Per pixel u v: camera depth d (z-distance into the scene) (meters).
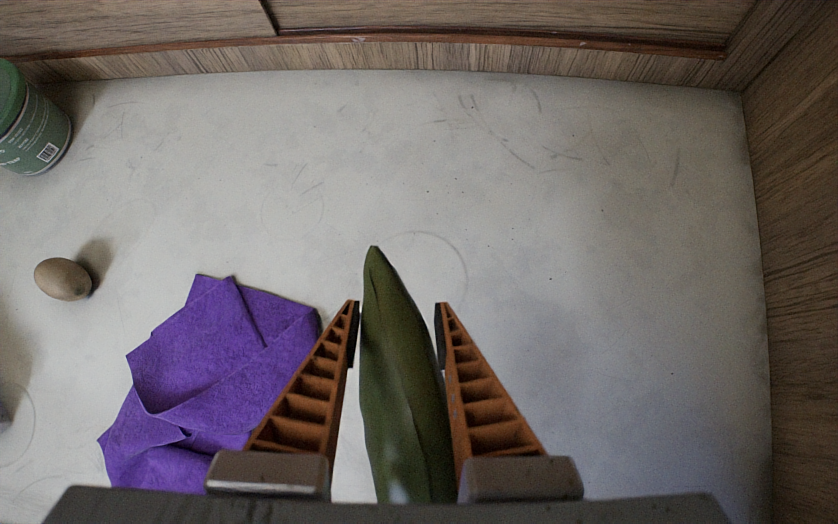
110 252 0.425
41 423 0.390
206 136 0.444
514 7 0.360
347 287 0.391
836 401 0.267
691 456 0.330
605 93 0.410
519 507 0.083
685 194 0.380
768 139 0.356
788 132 0.330
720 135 0.389
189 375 0.368
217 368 0.366
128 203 0.436
